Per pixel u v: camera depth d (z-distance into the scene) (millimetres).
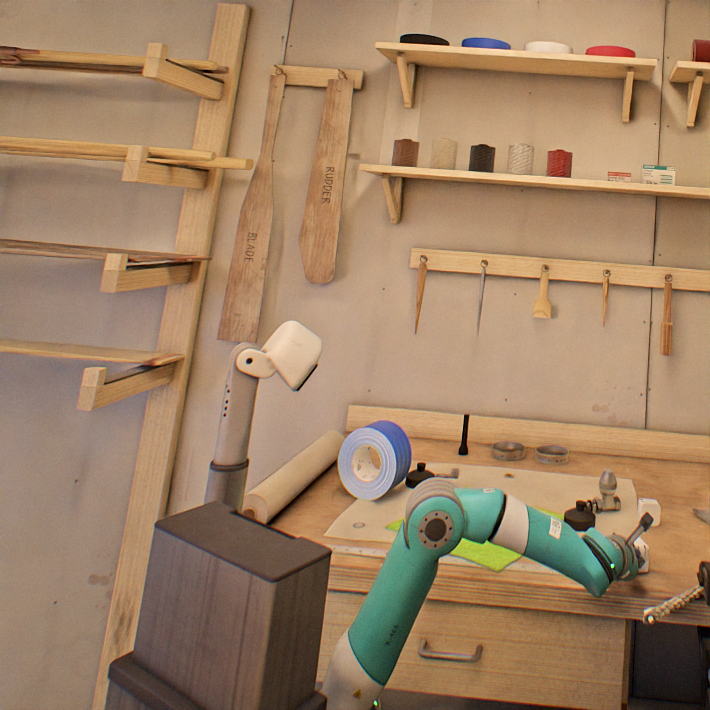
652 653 1815
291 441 1942
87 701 1836
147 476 1898
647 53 2120
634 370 1948
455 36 2150
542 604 1173
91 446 1956
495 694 1161
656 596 1170
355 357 1979
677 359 1950
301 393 1965
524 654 1171
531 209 2041
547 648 1171
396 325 1992
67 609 1880
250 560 755
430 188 2063
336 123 2045
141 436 1918
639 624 1828
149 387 1841
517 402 1942
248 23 2180
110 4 2207
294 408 1958
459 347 1975
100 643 1861
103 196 2090
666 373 1944
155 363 1819
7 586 1895
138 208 2080
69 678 1848
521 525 1005
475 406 1943
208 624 754
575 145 2073
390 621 940
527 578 1194
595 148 2069
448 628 1182
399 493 1515
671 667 1807
